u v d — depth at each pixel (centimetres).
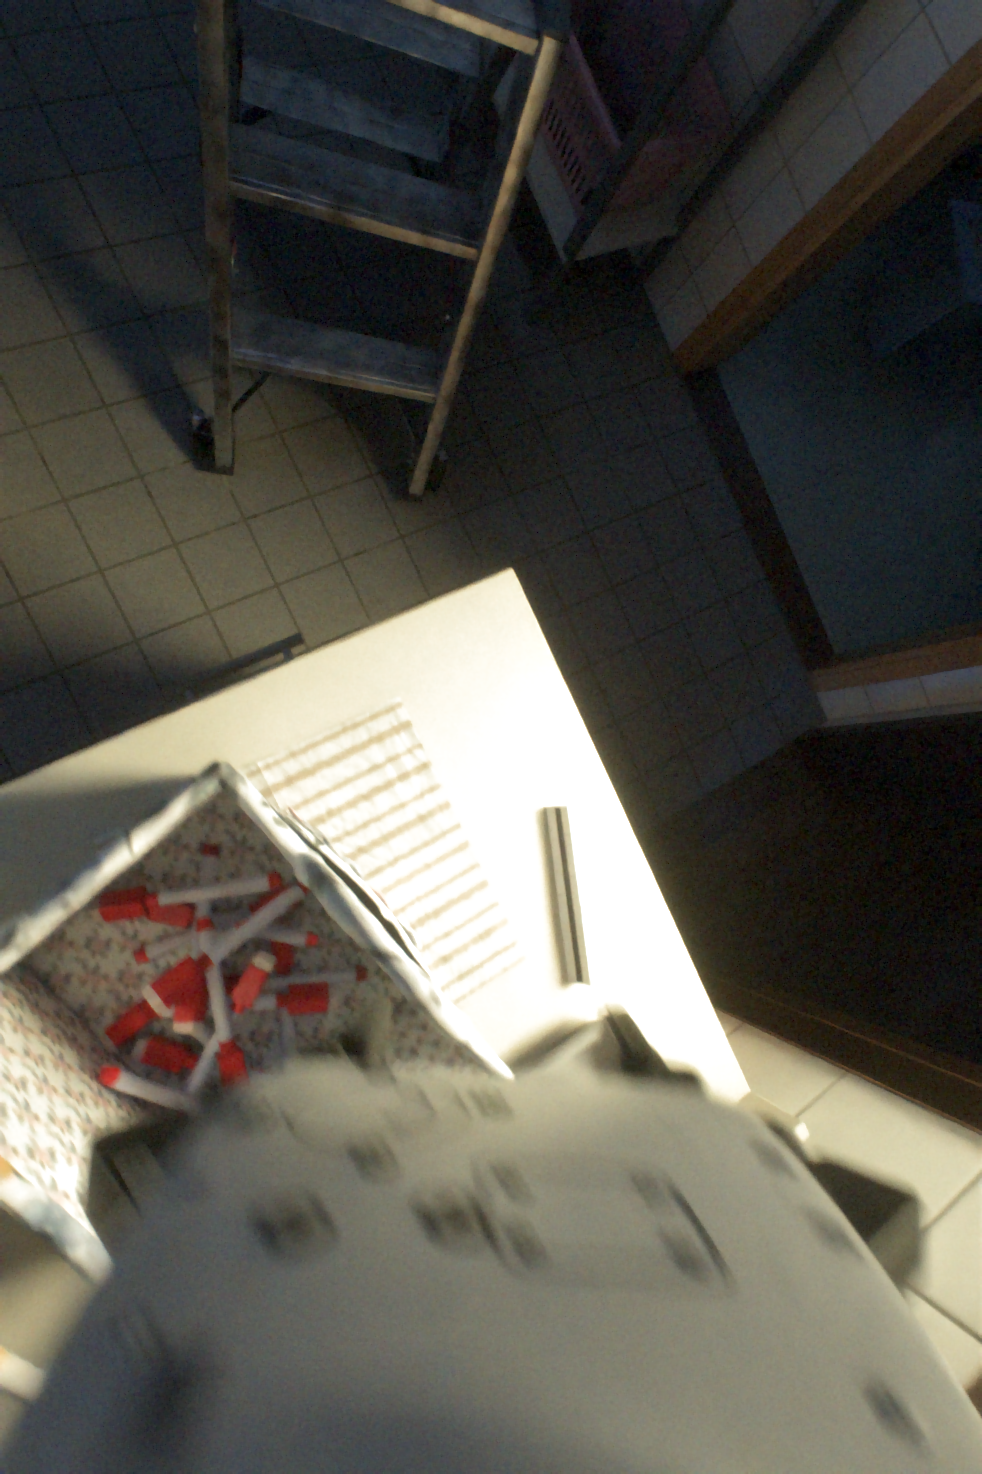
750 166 136.9
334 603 143.9
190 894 48.8
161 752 53.0
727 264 150.6
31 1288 48.4
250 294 141.7
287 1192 8.2
